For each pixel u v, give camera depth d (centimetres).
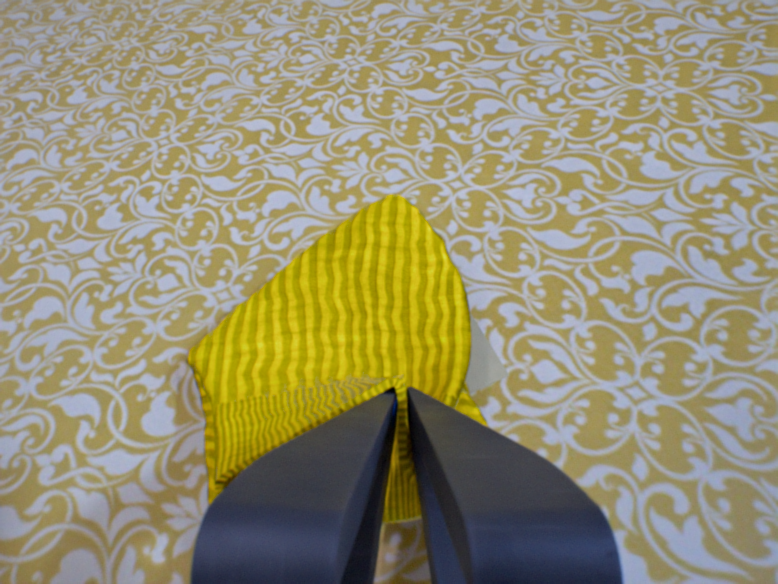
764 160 21.6
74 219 25.2
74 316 22.0
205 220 24.0
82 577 16.3
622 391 17.2
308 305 18.2
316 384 16.4
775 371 16.9
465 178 23.3
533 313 19.2
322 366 17.4
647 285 19.2
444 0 31.4
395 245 18.3
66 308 22.2
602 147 23.2
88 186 26.4
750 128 22.7
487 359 18.4
